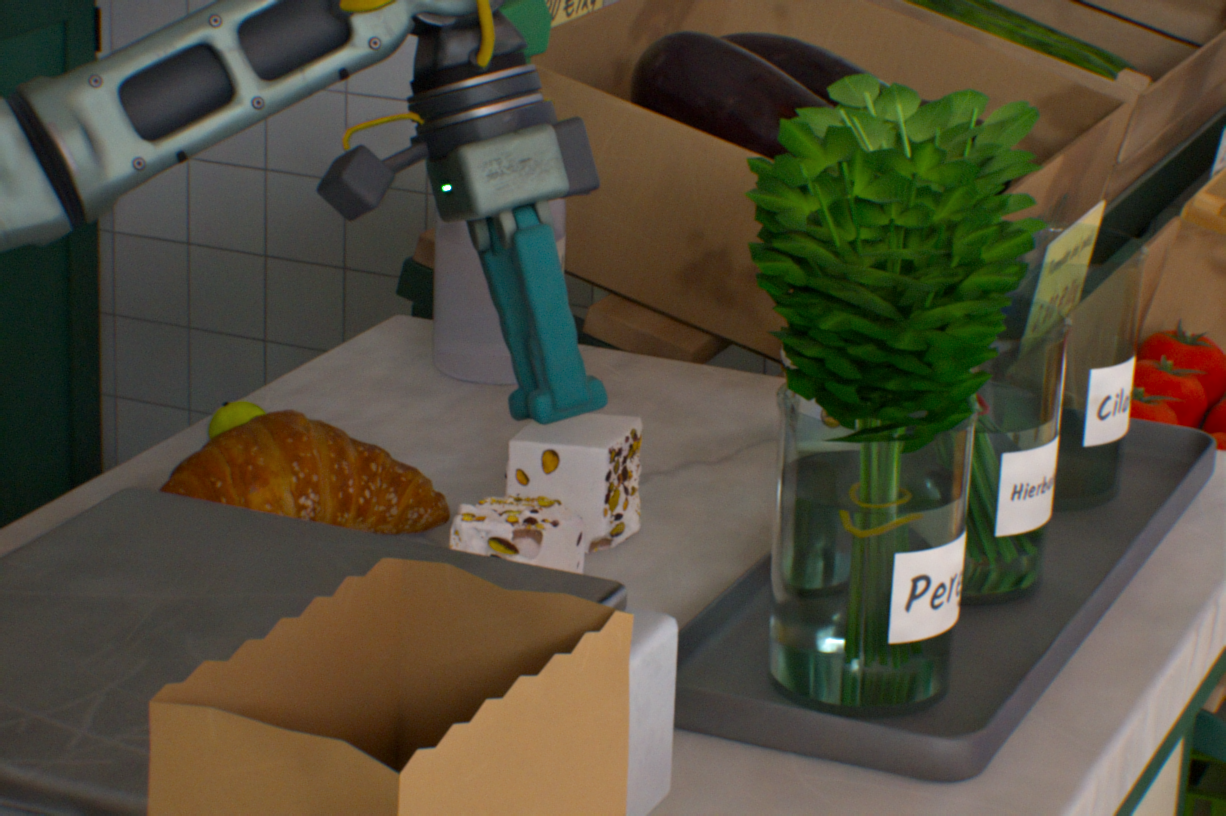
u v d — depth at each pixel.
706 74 1.854
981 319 1.214
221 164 3.457
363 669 0.855
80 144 1.380
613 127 1.799
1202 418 2.066
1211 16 2.473
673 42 1.871
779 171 1.217
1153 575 1.472
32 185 1.374
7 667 1.053
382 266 3.411
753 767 1.250
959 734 1.281
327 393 1.684
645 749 1.153
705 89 1.851
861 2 2.134
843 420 1.245
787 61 1.942
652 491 1.556
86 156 1.381
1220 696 1.719
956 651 1.366
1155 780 1.623
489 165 1.422
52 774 0.976
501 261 1.500
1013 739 1.286
